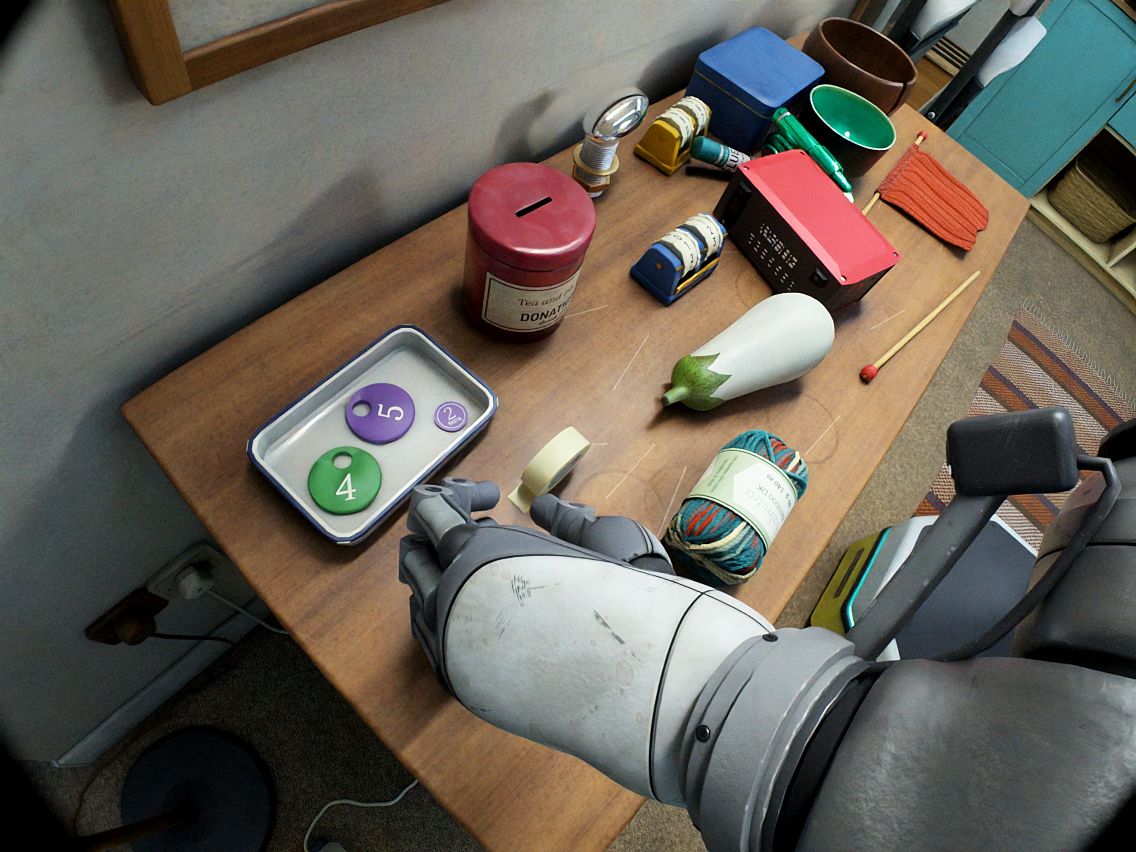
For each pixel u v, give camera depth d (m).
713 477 0.430
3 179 0.256
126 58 0.263
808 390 0.558
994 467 0.124
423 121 0.478
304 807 0.911
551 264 0.419
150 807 0.827
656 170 0.660
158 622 0.737
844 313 0.619
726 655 0.152
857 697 0.129
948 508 0.132
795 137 0.630
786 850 0.119
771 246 0.587
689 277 0.573
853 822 0.106
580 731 0.165
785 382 0.556
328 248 0.502
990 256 0.740
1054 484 0.115
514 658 0.174
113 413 0.435
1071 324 2.026
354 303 0.492
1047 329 1.966
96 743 0.813
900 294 0.656
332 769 0.949
